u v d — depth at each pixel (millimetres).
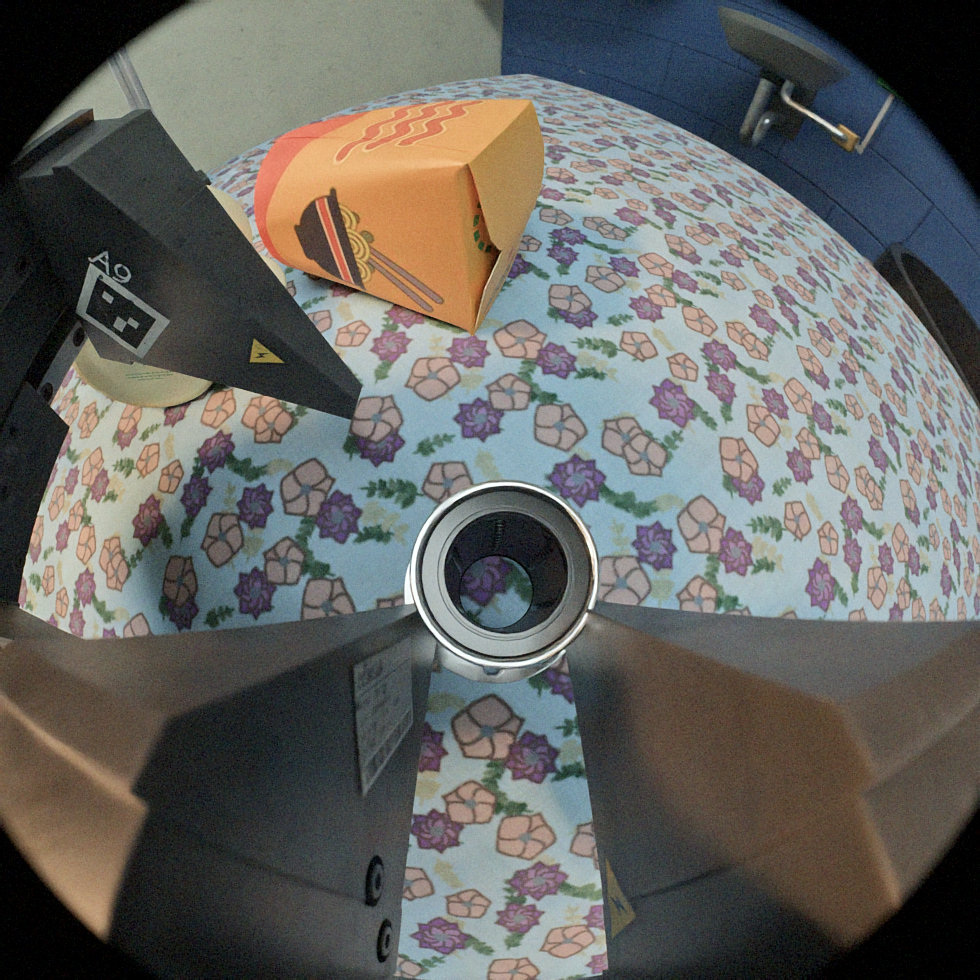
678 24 384
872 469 151
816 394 164
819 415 160
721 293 184
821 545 138
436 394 157
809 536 139
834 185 472
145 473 146
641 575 135
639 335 169
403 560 136
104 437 153
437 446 150
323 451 149
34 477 55
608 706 55
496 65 863
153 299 56
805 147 457
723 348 170
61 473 146
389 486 144
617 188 219
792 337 177
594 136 259
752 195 243
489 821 107
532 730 118
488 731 118
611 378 161
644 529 140
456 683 123
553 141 248
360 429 152
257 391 91
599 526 140
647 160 245
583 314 172
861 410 163
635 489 145
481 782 112
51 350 56
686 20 358
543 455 149
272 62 495
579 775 113
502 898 95
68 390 167
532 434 151
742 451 151
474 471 147
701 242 201
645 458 149
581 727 73
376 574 134
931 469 153
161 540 136
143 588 129
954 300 332
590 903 93
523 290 177
